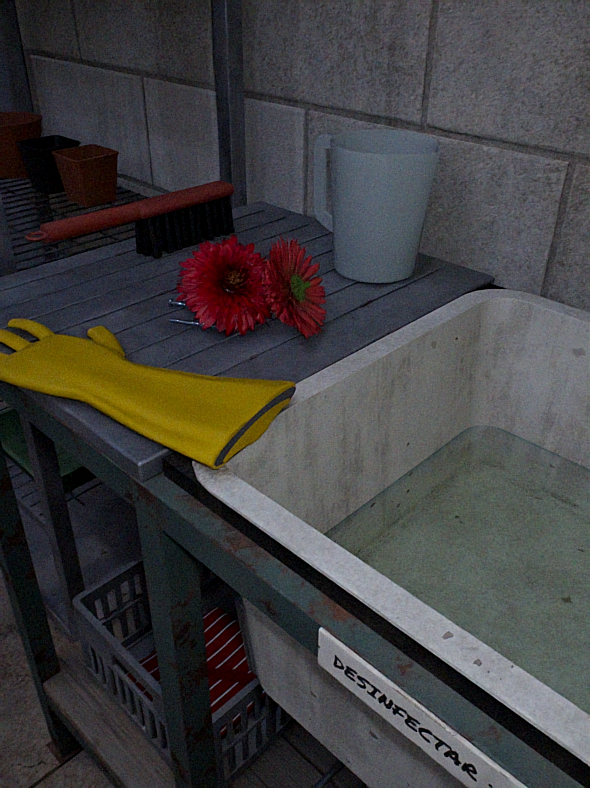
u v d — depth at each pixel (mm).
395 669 416
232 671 1118
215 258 695
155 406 578
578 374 779
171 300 771
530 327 802
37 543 1523
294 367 671
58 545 1119
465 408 851
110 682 1056
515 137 810
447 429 835
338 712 576
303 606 455
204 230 951
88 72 1355
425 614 423
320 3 926
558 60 745
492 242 881
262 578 476
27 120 1434
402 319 759
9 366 630
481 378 847
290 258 703
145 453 557
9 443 1291
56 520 1096
